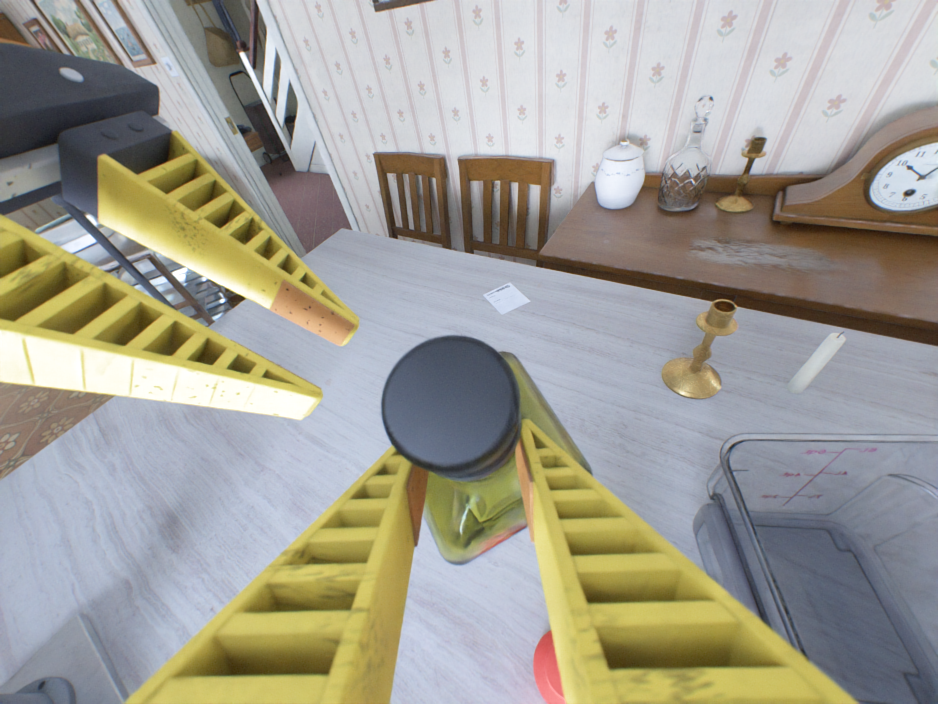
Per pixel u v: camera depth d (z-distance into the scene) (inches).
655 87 39.04
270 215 101.00
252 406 5.07
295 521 22.78
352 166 70.90
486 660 16.73
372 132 62.71
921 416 20.55
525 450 4.25
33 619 21.52
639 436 22.62
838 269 30.32
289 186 165.19
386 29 49.48
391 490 3.69
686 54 36.06
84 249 58.42
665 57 37.00
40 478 28.81
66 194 5.30
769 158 38.22
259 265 5.74
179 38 74.92
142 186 5.07
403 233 70.30
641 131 42.43
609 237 39.03
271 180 175.36
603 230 40.11
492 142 52.76
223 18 161.53
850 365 23.36
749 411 22.47
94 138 4.98
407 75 52.43
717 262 33.45
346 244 46.25
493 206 60.32
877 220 31.73
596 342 28.30
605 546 3.02
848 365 23.38
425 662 17.06
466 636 17.44
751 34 32.99
